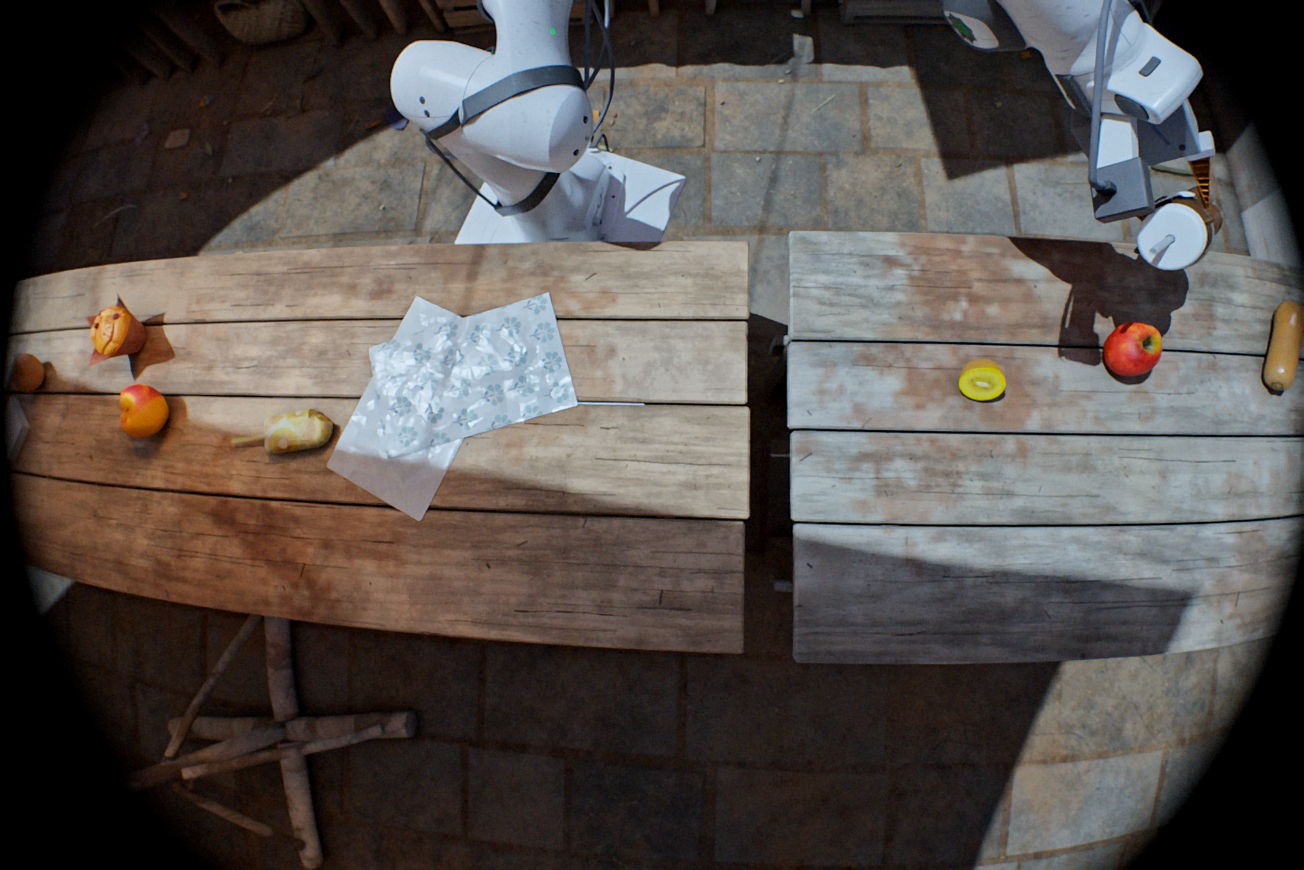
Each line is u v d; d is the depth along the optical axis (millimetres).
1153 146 460
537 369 757
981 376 650
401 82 612
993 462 668
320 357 785
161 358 808
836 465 681
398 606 722
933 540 660
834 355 702
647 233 959
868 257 720
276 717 1372
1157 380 667
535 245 788
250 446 773
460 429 750
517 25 561
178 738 1078
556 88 584
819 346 706
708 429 730
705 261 766
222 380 792
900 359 696
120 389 806
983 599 645
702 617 694
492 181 732
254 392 785
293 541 746
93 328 753
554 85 583
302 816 1332
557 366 756
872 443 682
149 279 834
